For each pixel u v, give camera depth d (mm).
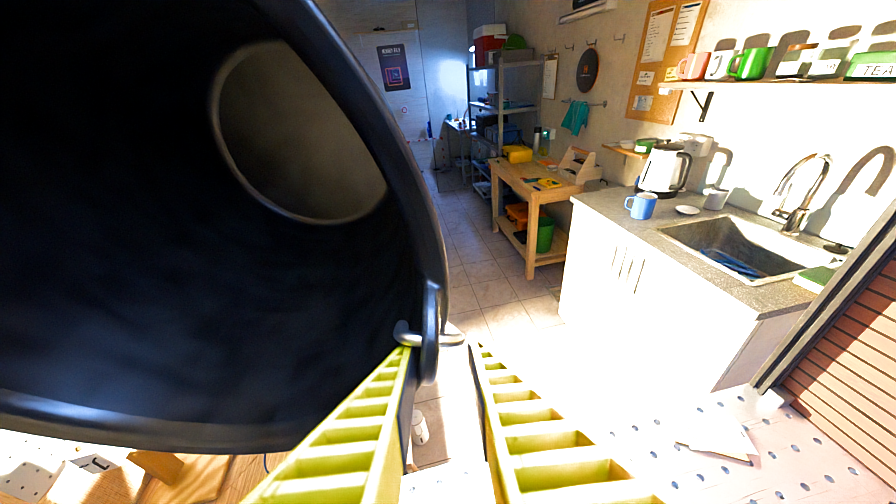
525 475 68
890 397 462
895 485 473
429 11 4223
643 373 1213
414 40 4364
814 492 483
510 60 2488
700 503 483
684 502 486
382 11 4115
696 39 1249
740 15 1093
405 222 115
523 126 3113
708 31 1209
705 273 870
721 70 1065
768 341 822
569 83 2192
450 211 3678
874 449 490
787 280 816
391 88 4623
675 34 1334
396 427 89
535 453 71
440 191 4338
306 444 79
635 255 1134
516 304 2137
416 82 4652
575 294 1645
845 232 924
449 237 3096
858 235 898
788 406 600
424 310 117
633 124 1676
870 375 479
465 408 1508
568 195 2019
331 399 210
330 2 3955
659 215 1205
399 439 92
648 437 572
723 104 1204
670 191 1322
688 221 1138
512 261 2615
